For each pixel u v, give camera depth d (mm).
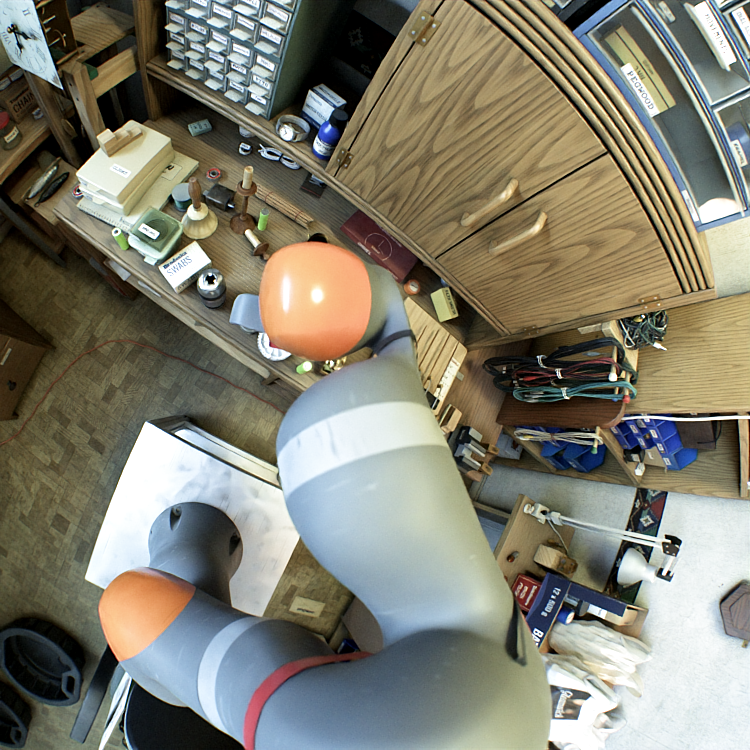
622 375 581
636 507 872
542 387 666
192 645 224
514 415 857
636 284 379
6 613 657
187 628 244
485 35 212
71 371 950
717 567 514
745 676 256
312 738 94
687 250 278
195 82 420
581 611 630
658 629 561
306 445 199
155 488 632
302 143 507
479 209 407
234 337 615
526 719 95
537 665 140
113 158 437
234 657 196
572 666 547
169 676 203
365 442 189
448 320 840
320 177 539
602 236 355
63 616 796
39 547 807
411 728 90
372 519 171
